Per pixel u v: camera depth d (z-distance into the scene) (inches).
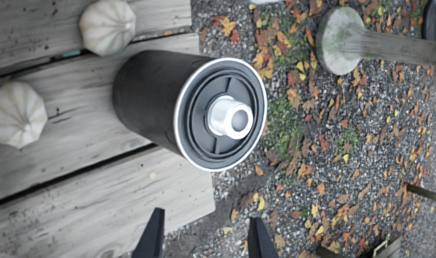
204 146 11.35
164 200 16.28
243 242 68.00
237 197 64.36
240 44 57.45
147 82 11.57
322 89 73.14
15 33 10.28
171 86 10.75
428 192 103.25
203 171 17.43
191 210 17.44
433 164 117.28
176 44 14.90
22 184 11.62
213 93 11.12
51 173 12.39
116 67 13.34
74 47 11.97
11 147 11.08
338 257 80.55
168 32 48.26
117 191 14.56
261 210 69.35
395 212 106.09
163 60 11.91
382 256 97.84
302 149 72.60
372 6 77.10
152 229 6.51
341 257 80.53
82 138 13.02
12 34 10.21
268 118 65.07
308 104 70.88
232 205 63.99
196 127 10.99
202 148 11.09
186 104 10.54
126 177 14.73
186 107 10.52
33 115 10.30
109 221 14.55
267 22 59.90
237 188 63.84
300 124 71.06
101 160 13.89
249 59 59.21
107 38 11.56
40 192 12.24
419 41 61.05
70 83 12.20
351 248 94.65
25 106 9.99
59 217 12.92
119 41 11.93
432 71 102.44
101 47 11.78
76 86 12.40
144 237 6.28
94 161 13.59
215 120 11.02
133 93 11.97
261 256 6.58
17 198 11.68
